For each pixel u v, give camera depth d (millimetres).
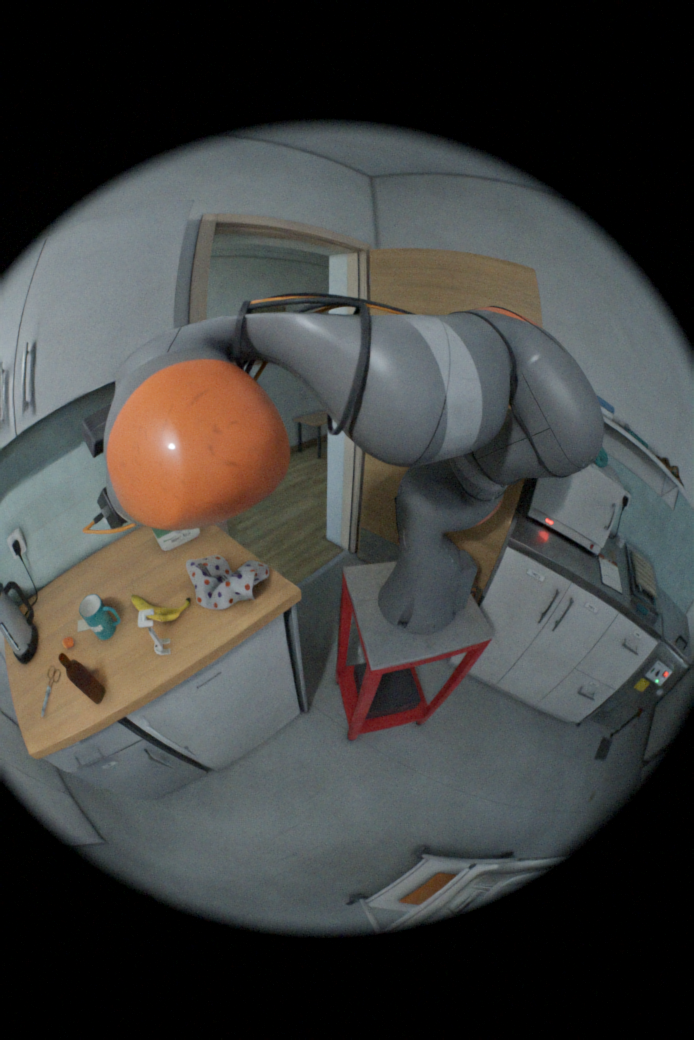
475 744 1046
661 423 415
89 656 520
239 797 852
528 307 720
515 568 963
